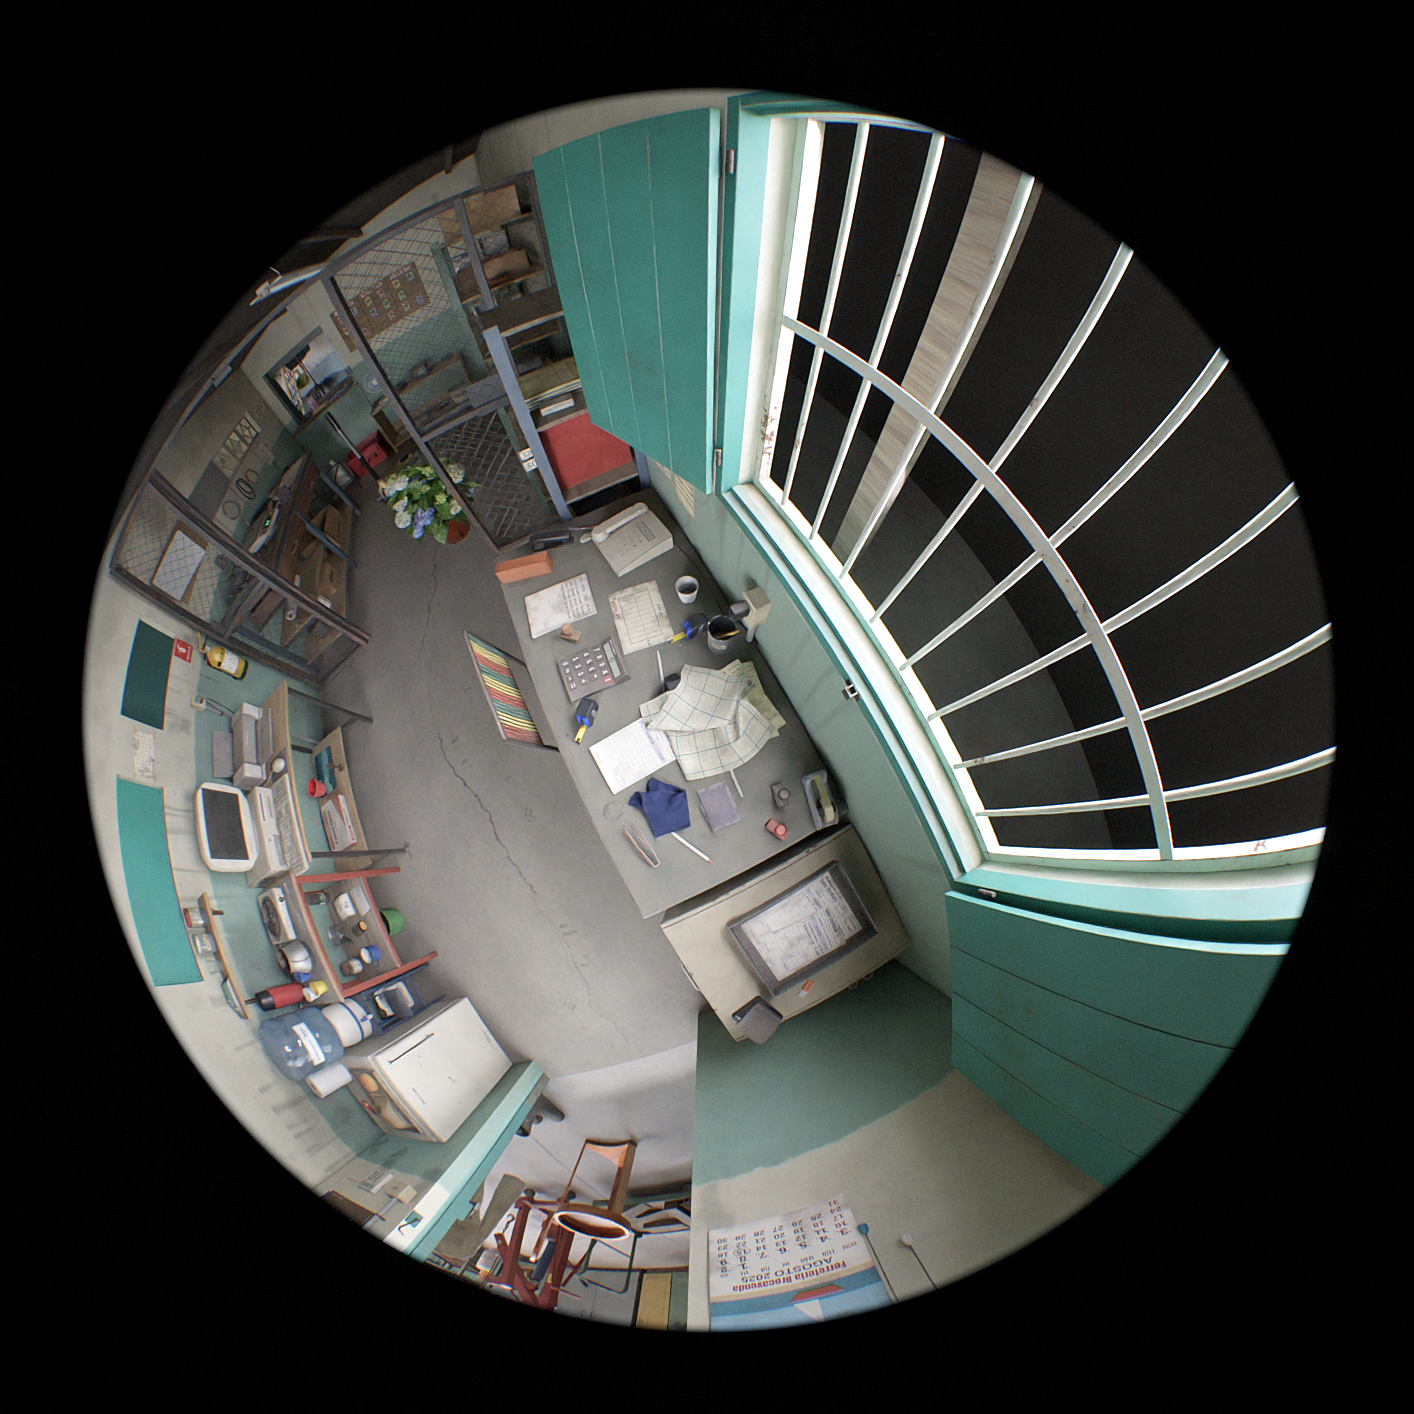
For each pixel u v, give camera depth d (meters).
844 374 2.124
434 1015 1.175
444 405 2.438
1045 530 1.506
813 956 0.951
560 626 1.133
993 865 0.610
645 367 0.560
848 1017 1.001
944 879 0.654
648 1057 1.431
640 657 1.116
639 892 0.965
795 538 0.815
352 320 0.398
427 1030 1.022
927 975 0.930
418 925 1.551
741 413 0.599
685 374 0.520
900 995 0.967
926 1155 0.310
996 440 1.459
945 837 0.637
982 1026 0.431
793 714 1.082
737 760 1.032
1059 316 0.543
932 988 0.903
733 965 0.952
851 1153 0.415
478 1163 0.542
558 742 1.057
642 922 1.619
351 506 2.092
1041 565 1.657
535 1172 1.074
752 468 0.809
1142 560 0.972
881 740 0.698
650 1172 1.158
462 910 1.593
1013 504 0.313
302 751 1.515
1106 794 1.673
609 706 1.082
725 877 0.978
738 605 0.889
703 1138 0.634
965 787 0.667
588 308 0.475
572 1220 0.561
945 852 0.630
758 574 0.867
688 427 0.645
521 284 1.267
